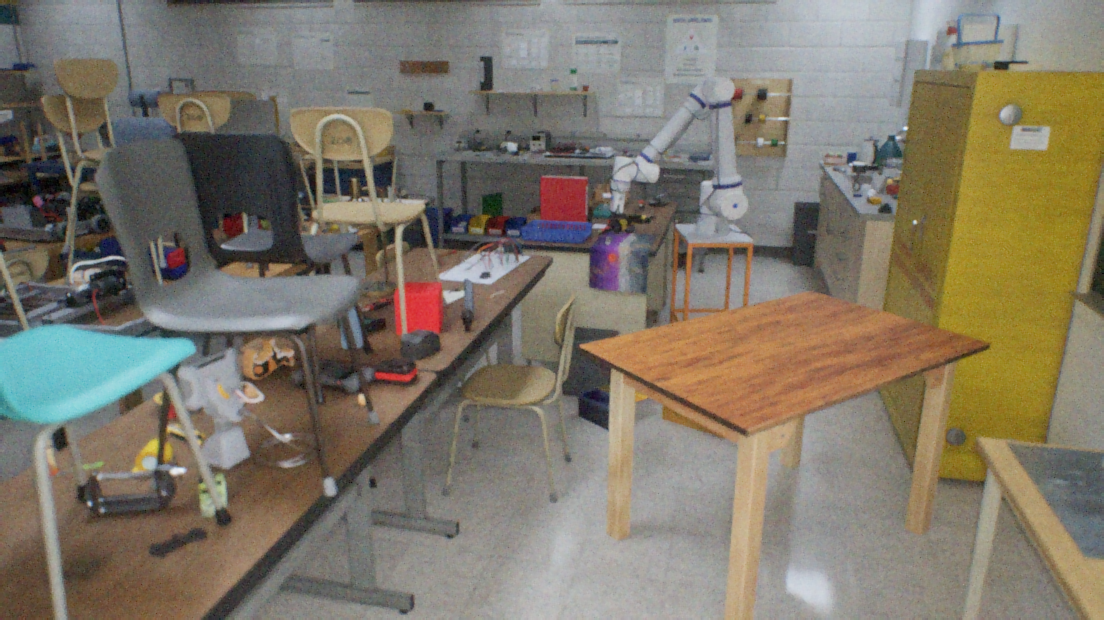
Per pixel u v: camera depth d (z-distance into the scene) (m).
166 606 1.387
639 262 3.999
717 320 2.931
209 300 1.817
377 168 7.336
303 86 7.580
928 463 2.805
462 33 7.085
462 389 3.112
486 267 3.666
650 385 2.372
